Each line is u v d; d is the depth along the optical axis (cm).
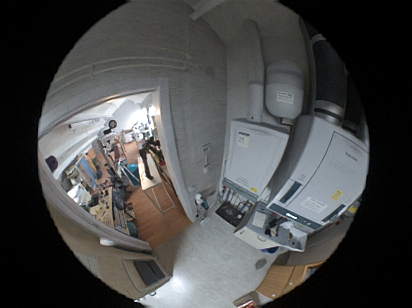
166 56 30.6
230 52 53.1
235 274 39.8
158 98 41.1
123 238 43.5
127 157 343.0
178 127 57.3
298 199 28.3
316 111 17.2
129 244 43.8
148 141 120.8
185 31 25.1
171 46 28.1
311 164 21.7
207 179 109.9
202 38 35.0
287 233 41.4
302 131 29.8
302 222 23.7
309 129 21.0
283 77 24.7
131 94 34.9
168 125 50.5
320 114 15.2
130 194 175.1
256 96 49.6
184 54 36.2
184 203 92.7
